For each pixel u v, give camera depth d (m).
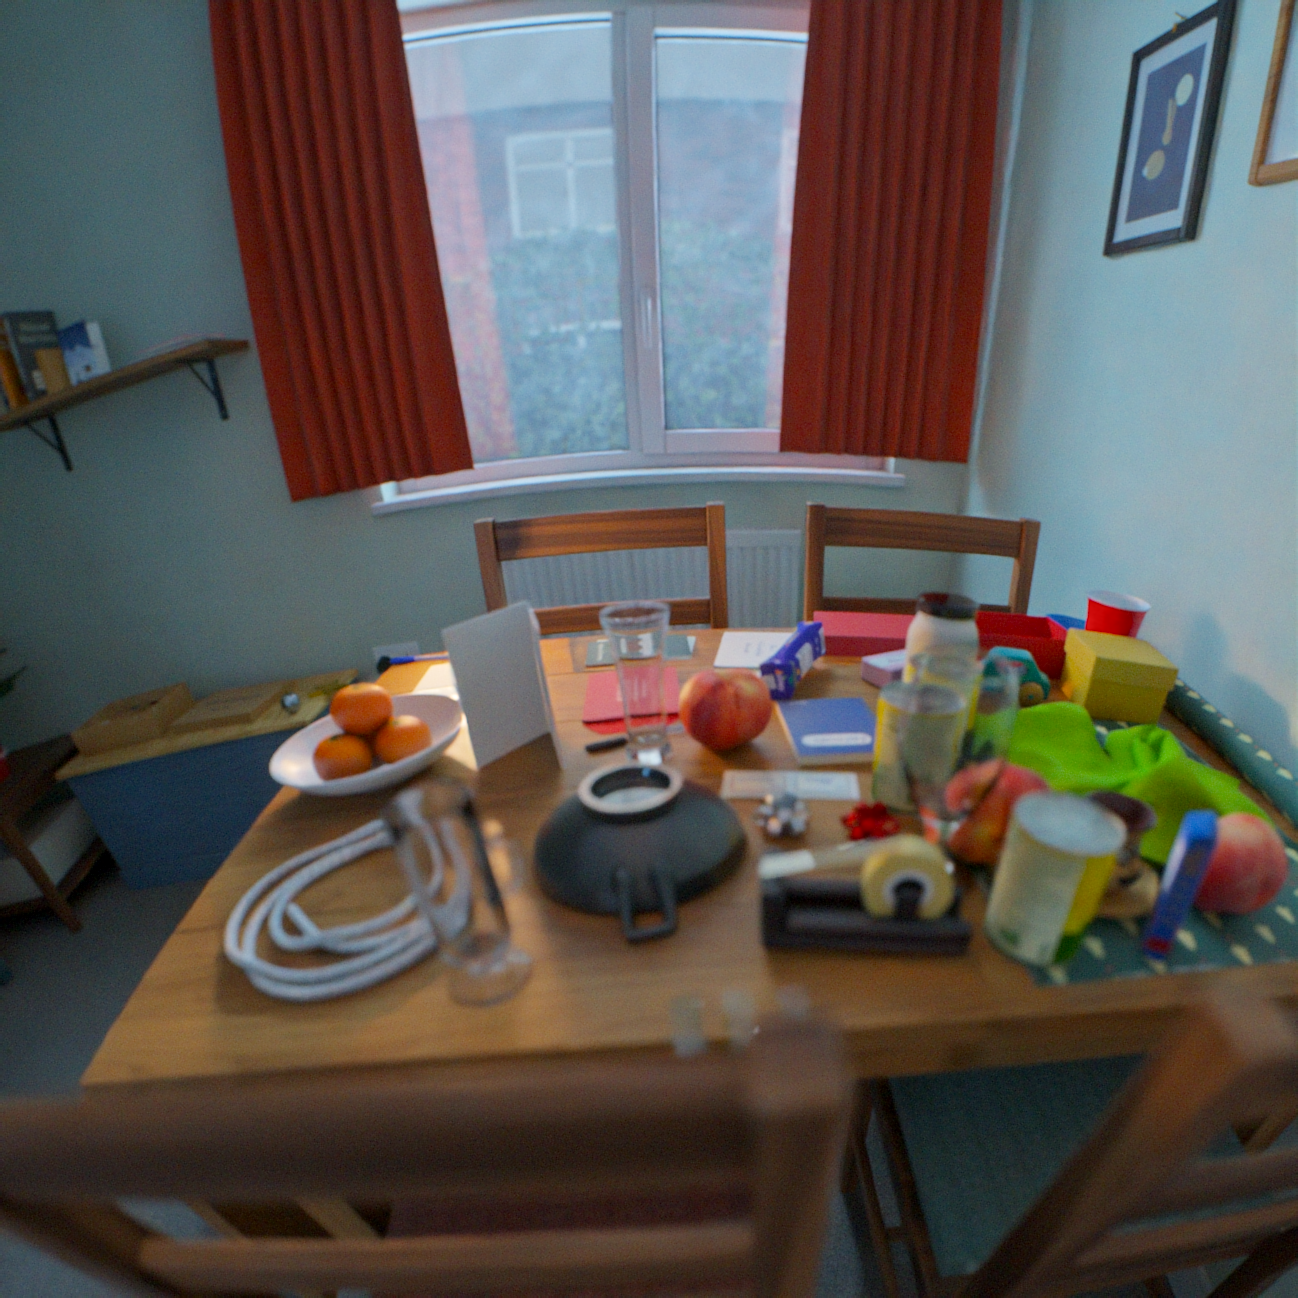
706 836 0.527
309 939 0.461
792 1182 0.237
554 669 0.867
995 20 0.743
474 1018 0.436
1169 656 0.965
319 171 0.811
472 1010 0.441
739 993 0.461
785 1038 0.210
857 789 0.652
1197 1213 0.663
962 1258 0.628
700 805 0.541
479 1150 0.212
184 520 1.331
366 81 0.691
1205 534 0.822
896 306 1.254
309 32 0.573
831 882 0.503
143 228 0.787
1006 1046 0.564
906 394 1.421
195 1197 0.223
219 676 1.679
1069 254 0.923
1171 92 0.541
